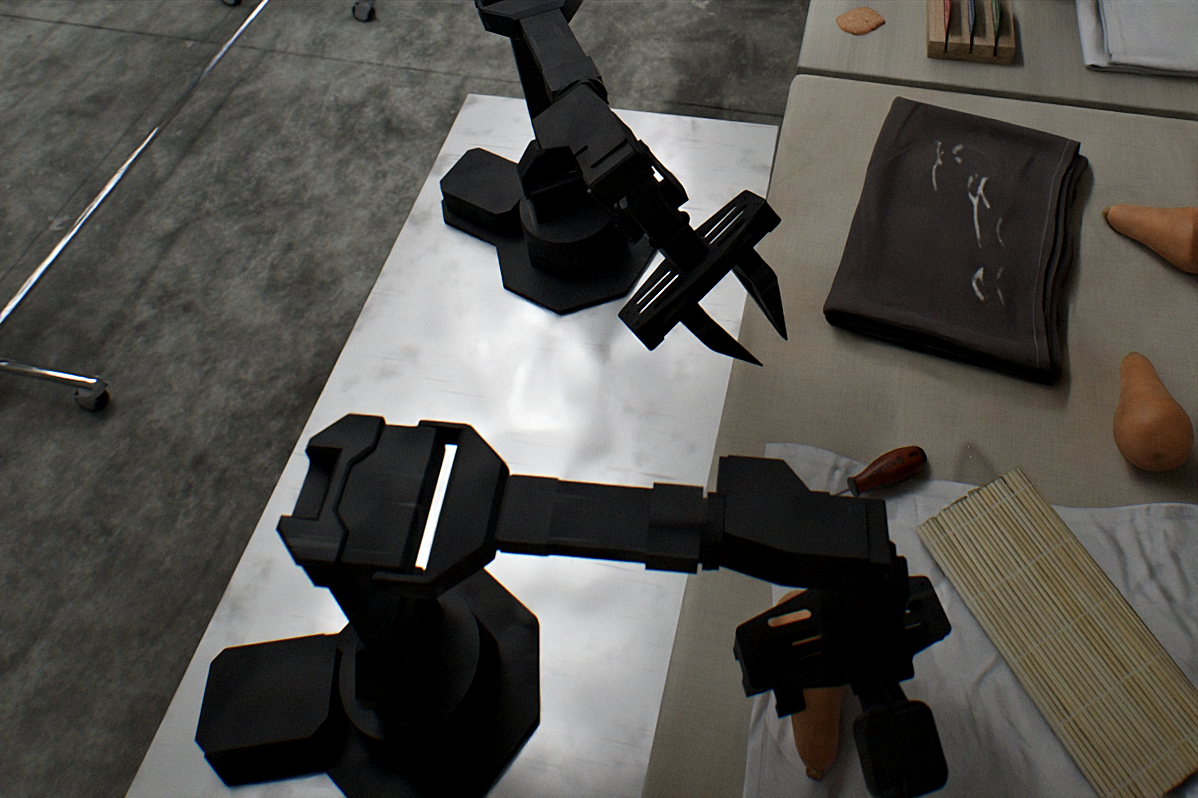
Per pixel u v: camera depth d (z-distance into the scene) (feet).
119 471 5.937
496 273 4.171
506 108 4.891
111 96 8.368
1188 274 3.482
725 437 3.096
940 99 4.153
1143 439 2.870
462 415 3.702
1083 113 4.071
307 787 2.848
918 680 2.578
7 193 7.595
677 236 2.589
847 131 4.034
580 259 4.040
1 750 4.868
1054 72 4.253
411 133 7.960
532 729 2.946
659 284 2.676
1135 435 2.883
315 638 2.989
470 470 2.129
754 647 2.229
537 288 4.077
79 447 6.055
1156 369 3.217
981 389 3.184
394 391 3.781
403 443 2.161
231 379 6.380
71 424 6.169
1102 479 2.957
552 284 4.089
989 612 2.662
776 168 3.916
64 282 6.969
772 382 3.224
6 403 6.284
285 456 5.988
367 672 2.571
